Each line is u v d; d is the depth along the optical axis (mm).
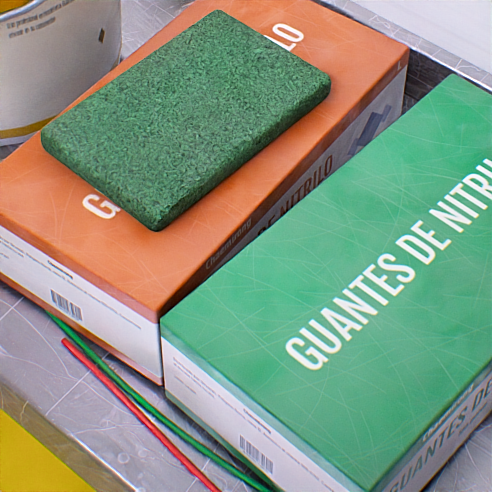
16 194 583
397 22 713
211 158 579
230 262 554
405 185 588
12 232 579
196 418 562
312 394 504
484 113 624
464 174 593
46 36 644
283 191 598
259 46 636
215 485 545
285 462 515
